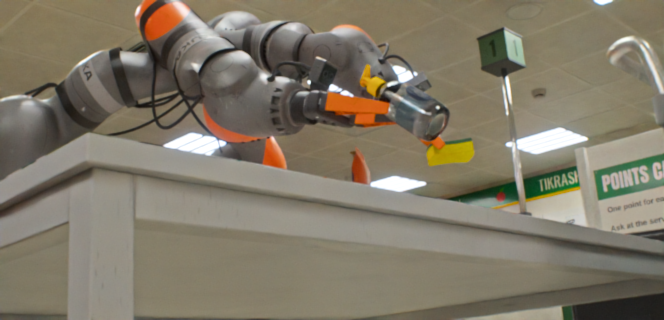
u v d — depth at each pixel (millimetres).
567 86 5312
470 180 7815
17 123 1619
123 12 3869
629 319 2420
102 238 602
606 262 1231
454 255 942
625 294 1831
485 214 986
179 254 1047
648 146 3476
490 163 7209
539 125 6156
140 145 637
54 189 657
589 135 6509
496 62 3773
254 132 1327
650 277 1403
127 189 630
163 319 1995
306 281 1420
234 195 710
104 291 592
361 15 4080
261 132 1321
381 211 851
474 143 6535
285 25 1718
